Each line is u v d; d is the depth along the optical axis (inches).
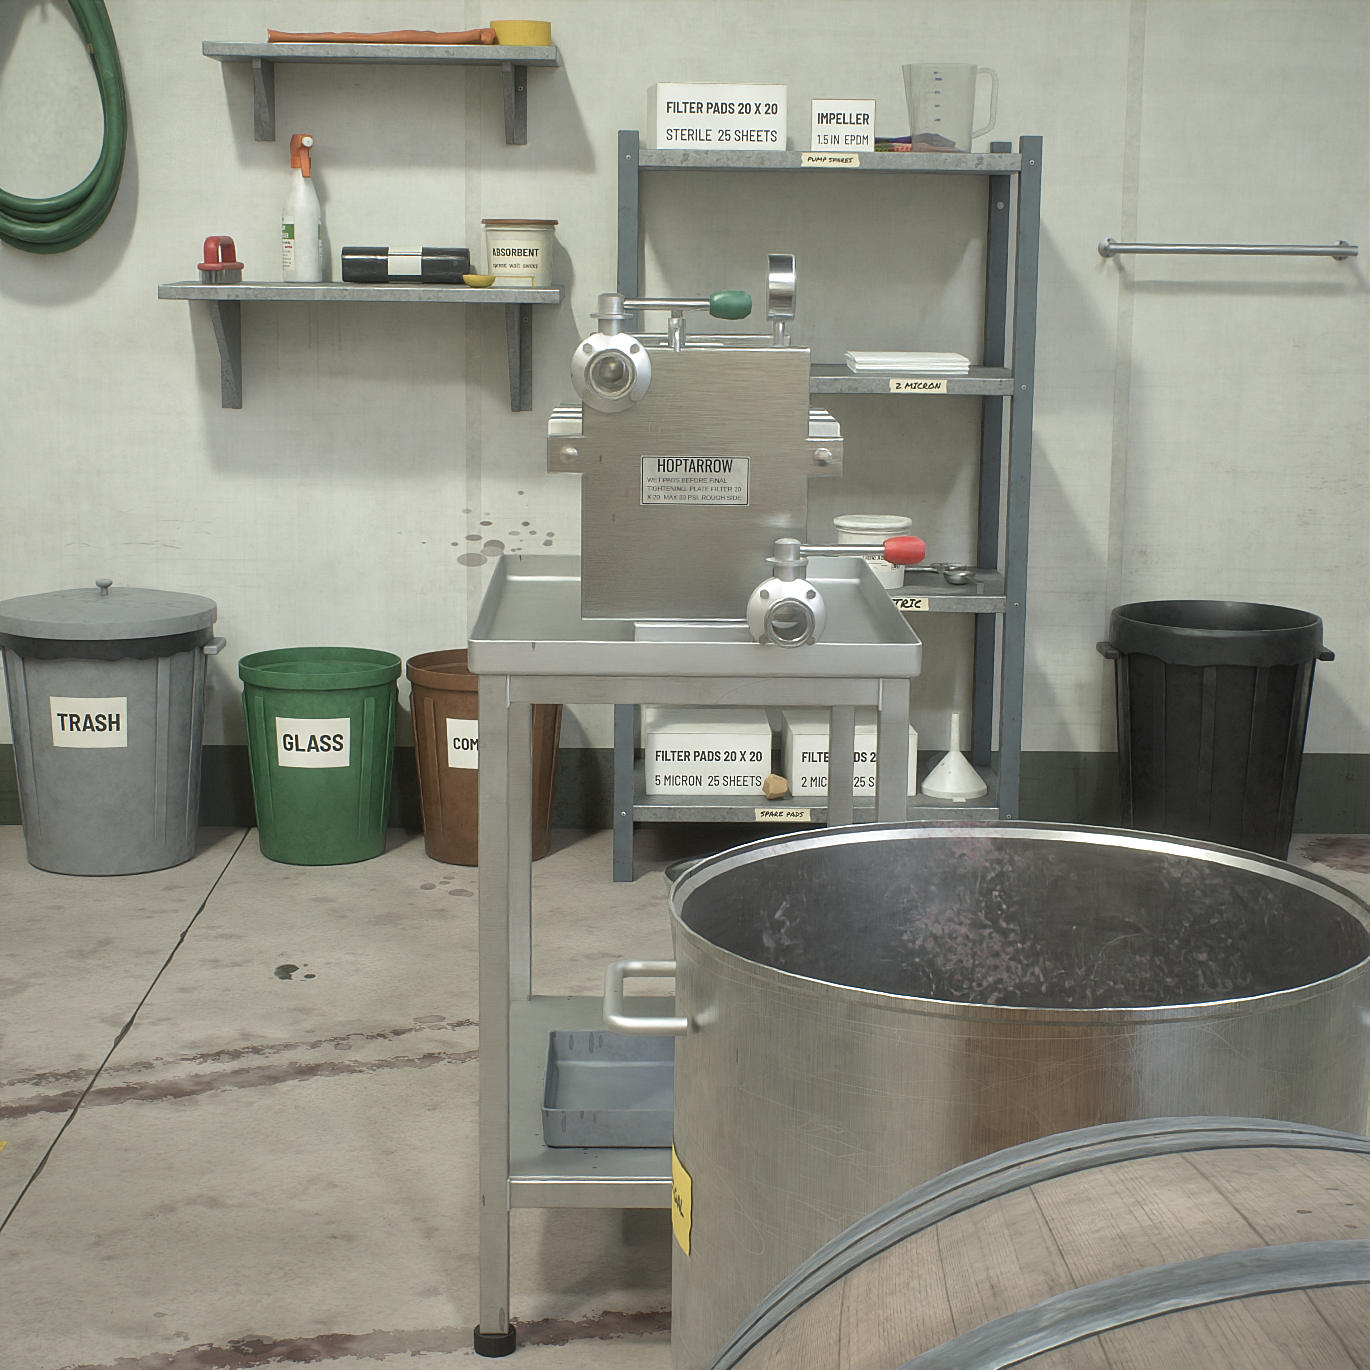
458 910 170.86
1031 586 191.43
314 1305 108.86
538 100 184.30
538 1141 107.11
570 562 124.01
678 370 100.65
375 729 181.53
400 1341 105.49
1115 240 186.97
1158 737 180.37
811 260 186.76
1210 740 178.60
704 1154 69.82
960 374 176.58
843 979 82.00
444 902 172.80
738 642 98.94
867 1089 64.72
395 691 183.93
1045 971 82.79
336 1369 102.86
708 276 186.80
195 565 189.79
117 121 179.49
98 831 177.35
